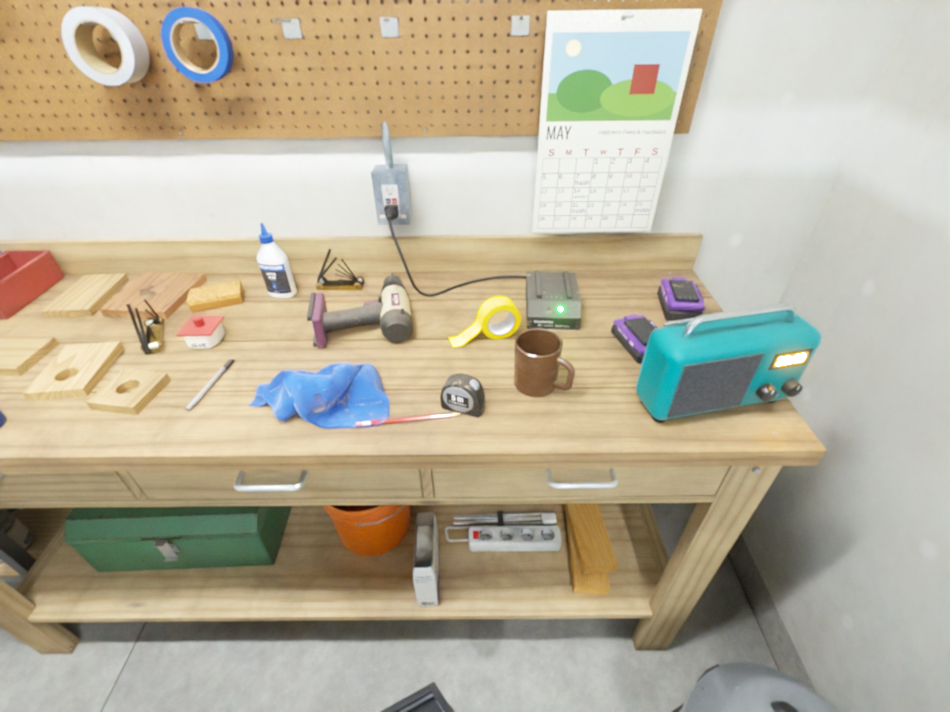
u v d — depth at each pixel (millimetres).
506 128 981
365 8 855
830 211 1090
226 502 880
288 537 1371
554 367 801
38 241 1145
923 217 864
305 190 1086
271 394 815
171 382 878
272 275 1063
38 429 790
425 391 853
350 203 1105
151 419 806
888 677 947
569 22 844
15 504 882
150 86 931
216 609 1217
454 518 1401
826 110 984
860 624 1015
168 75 920
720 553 999
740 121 997
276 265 1046
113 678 1290
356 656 1326
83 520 1198
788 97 969
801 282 1190
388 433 776
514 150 1032
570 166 999
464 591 1247
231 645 1351
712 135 1014
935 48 839
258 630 1381
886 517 948
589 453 742
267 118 968
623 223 1077
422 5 852
